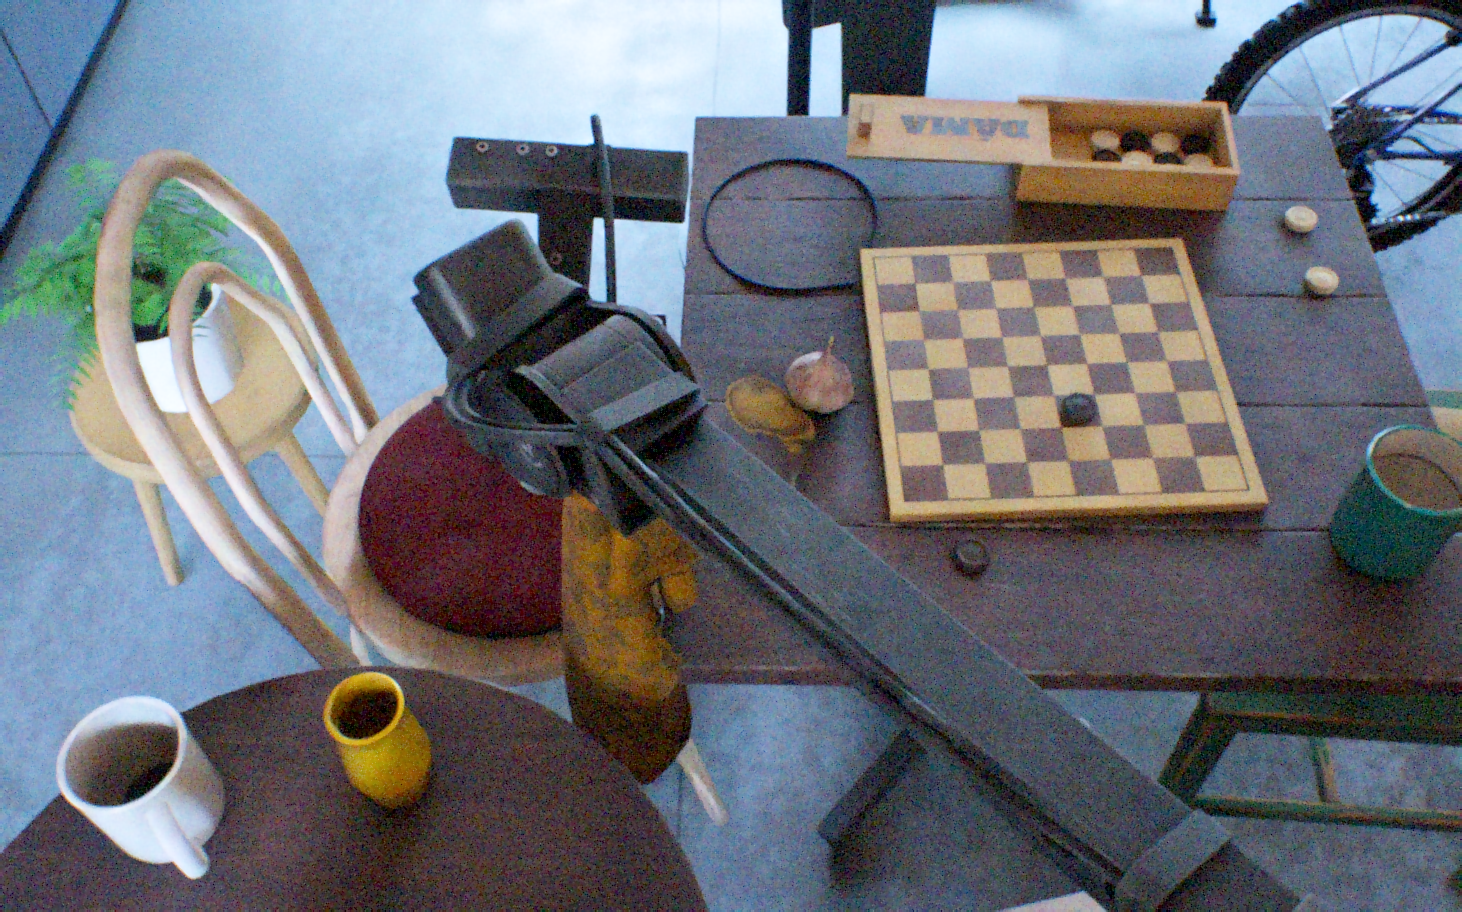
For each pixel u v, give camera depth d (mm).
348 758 885
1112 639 1015
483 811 945
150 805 861
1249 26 2673
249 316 1782
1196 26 2677
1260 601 1032
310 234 2381
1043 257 1245
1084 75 2593
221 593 1931
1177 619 1024
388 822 942
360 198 2435
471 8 2779
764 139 1375
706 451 555
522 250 640
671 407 559
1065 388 1150
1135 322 1193
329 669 1017
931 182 1329
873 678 451
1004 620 1028
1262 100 2534
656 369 573
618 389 567
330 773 966
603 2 2780
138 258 1545
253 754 976
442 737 981
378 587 1389
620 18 2745
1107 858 421
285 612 1211
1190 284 1220
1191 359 1166
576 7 2772
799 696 1809
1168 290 1216
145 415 1046
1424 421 1133
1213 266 1249
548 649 1340
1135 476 1092
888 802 1715
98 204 2443
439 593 1349
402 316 2254
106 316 1041
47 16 2416
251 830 941
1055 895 1638
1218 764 1735
